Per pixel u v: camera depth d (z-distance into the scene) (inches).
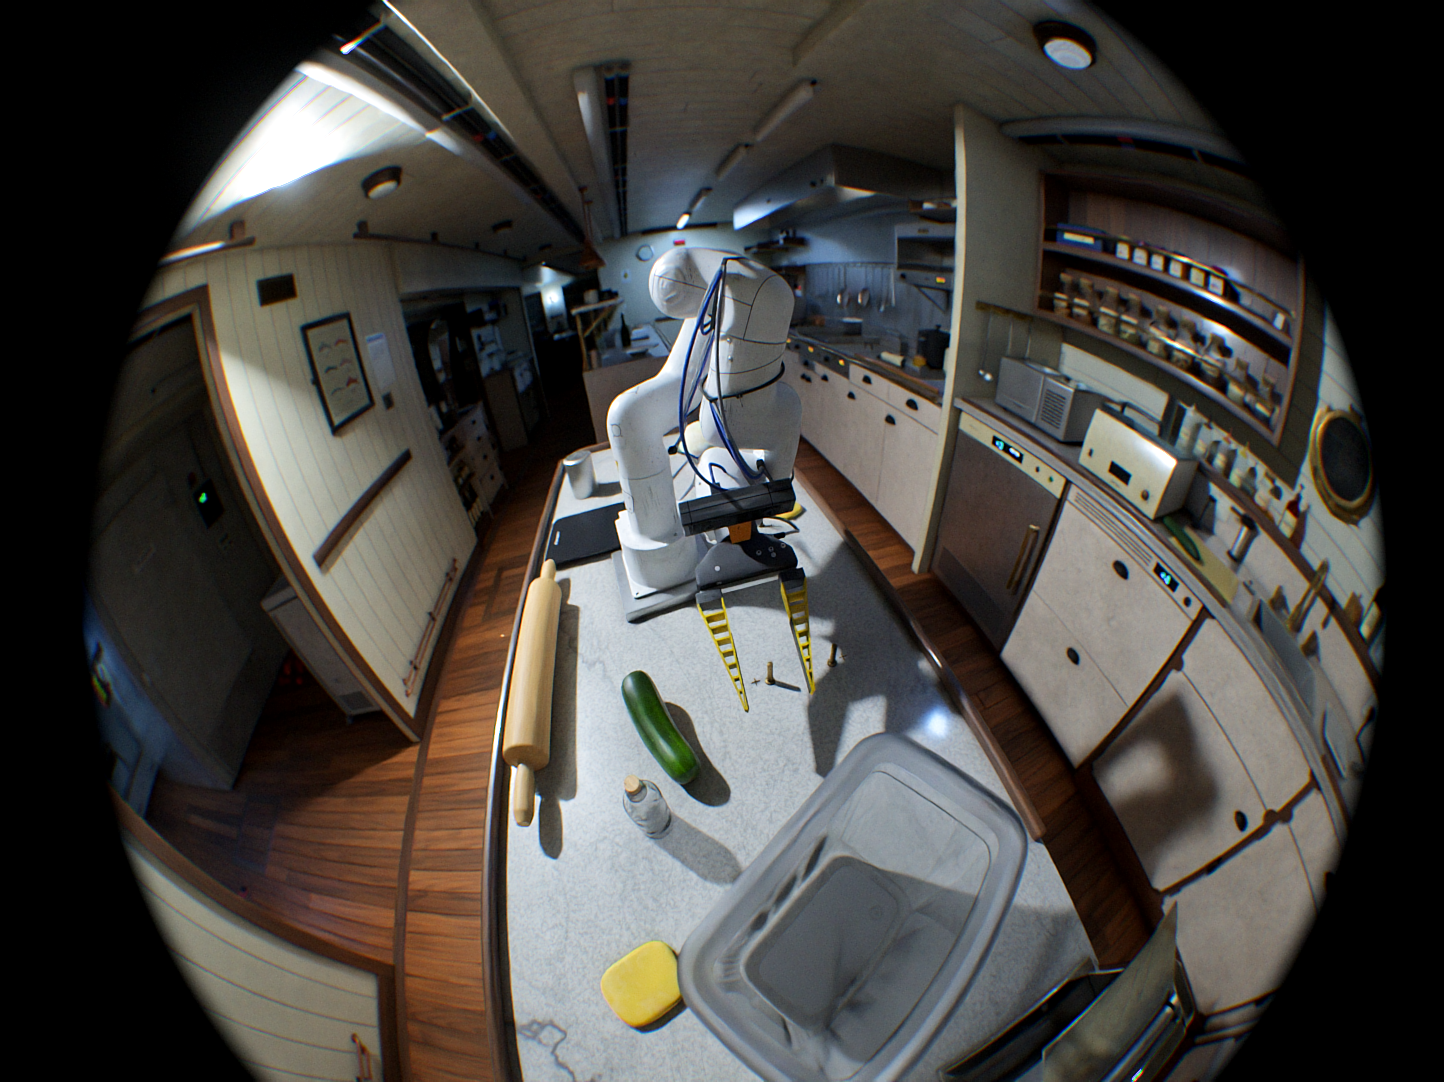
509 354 163.08
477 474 106.35
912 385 65.93
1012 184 32.91
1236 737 16.15
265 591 67.72
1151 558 28.69
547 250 126.53
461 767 54.32
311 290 27.32
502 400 149.43
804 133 47.48
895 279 72.95
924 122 34.02
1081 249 31.92
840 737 17.72
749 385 15.26
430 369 155.06
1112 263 27.87
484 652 73.23
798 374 118.02
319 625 37.81
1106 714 37.31
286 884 29.64
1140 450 28.55
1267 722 11.99
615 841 14.80
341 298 35.81
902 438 74.28
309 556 35.65
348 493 45.61
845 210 86.43
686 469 39.01
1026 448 44.68
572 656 22.46
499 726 18.13
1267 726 11.91
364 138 11.56
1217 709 19.37
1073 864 35.00
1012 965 8.99
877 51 17.79
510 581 89.87
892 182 58.16
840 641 21.88
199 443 32.67
